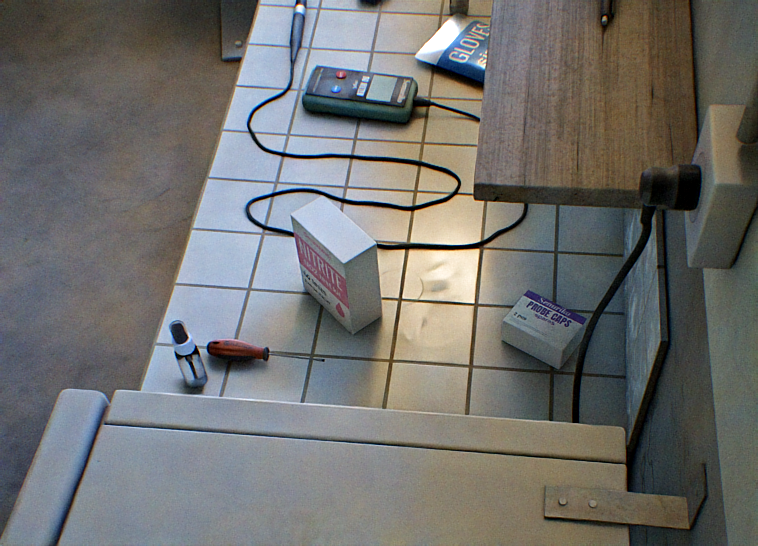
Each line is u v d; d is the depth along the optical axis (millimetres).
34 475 847
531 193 877
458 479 836
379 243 1312
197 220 1341
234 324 1235
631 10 1011
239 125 1451
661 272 1008
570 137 907
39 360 2270
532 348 1184
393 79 1457
